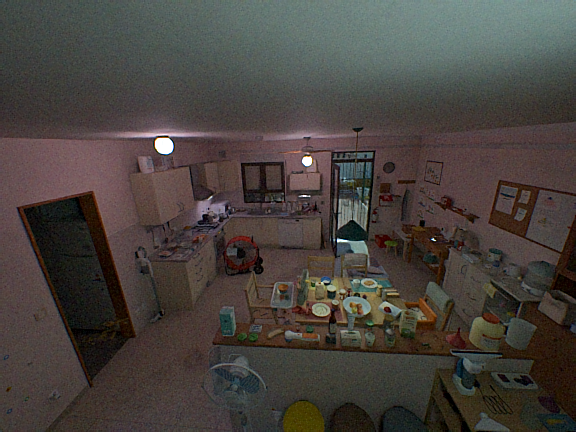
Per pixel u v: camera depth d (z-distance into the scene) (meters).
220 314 1.601
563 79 0.541
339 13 0.240
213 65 0.379
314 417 1.600
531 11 0.246
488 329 1.435
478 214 3.339
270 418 1.860
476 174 3.373
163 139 2.065
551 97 0.780
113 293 2.808
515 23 0.271
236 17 0.241
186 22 0.247
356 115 1.117
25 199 1.844
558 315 1.929
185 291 3.402
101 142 2.550
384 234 5.683
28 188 1.865
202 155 5.071
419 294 3.683
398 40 0.309
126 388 2.370
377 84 0.538
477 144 3.291
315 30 0.274
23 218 1.818
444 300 2.306
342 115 1.099
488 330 1.433
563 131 2.207
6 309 1.720
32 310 1.886
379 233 5.687
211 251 4.176
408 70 0.440
